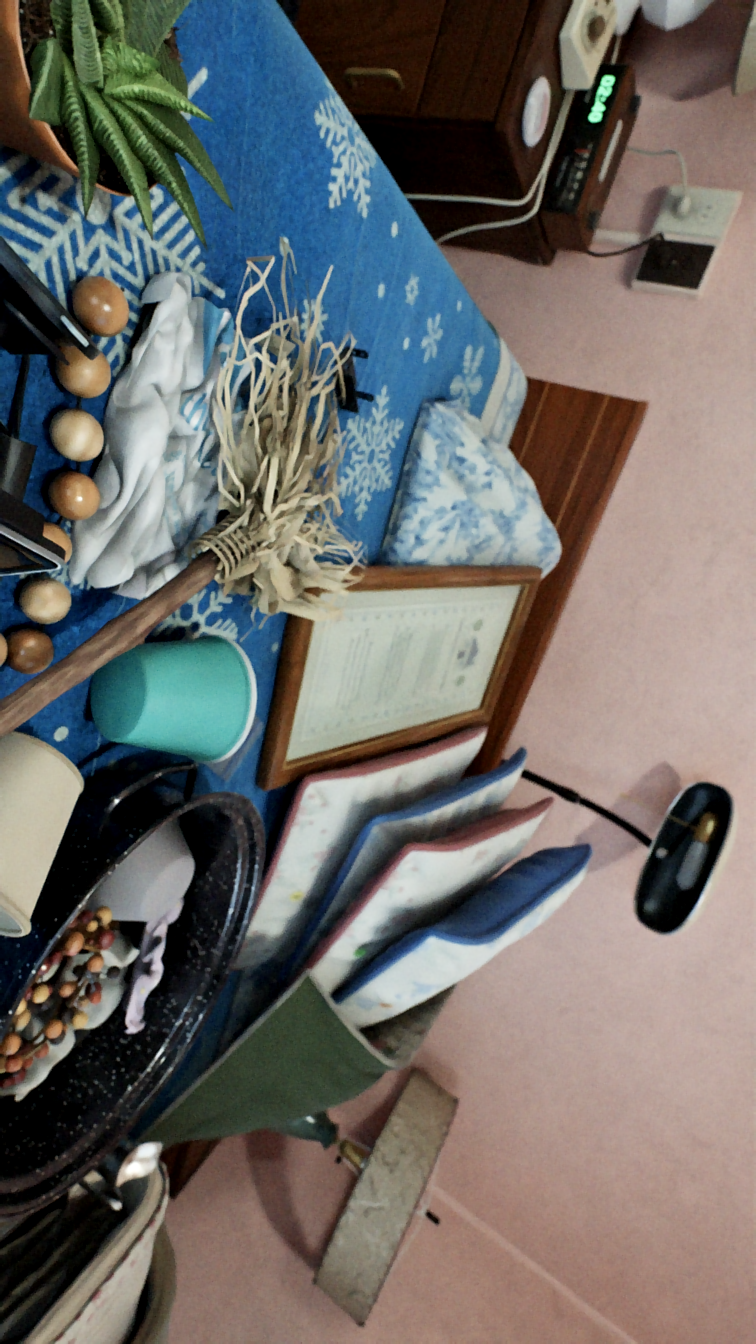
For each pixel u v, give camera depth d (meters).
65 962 0.597
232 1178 1.523
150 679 0.452
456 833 0.897
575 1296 1.499
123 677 0.466
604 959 1.355
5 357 0.340
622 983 1.344
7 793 0.372
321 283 0.543
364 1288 1.167
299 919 0.980
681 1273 1.374
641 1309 1.429
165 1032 0.698
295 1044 0.864
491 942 0.817
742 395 1.102
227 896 0.698
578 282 1.195
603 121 0.957
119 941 0.641
